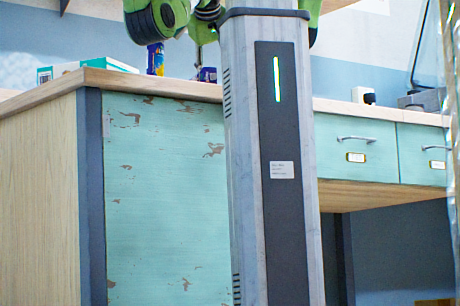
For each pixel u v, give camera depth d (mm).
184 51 3090
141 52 2987
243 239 1829
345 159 2572
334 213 3324
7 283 2370
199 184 2290
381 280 3470
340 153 2564
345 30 3559
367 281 3426
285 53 1895
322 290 1854
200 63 2472
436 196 2939
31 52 2755
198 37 2402
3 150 2434
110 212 2130
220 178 2331
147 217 2187
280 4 1929
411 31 3786
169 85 2243
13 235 2363
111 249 2117
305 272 1831
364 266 3429
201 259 2259
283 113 1873
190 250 2244
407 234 3591
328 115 2559
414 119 2749
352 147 2595
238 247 1840
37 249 2266
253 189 1832
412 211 3627
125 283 2125
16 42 2731
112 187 2143
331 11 3419
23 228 2325
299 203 1851
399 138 2714
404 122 2727
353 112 2602
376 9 3679
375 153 2645
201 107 2329
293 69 1894
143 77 2202
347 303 3251
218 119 2355
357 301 3382
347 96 3511
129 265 2138
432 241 3669
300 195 1854
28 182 2321
